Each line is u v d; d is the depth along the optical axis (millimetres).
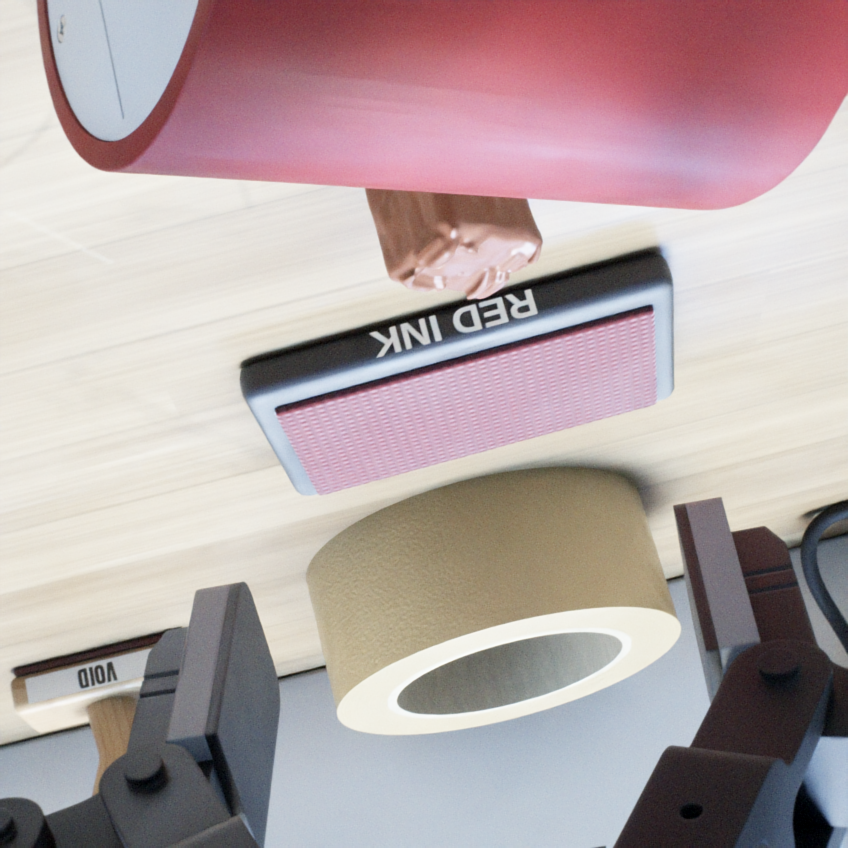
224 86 215
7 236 371
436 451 489
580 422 494
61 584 553
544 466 557
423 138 234
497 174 249
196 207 378
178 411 463
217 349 437
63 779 681
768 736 196
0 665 607
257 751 240
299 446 465
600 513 559
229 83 215
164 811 207
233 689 233
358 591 557
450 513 548
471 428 480
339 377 441
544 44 228
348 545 563
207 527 538
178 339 428
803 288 483
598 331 444
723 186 265
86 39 245
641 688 675
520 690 621
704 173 260
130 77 231
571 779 664
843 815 206
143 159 227
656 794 184
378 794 668
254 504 531
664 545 655
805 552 655
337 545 568
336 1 212
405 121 230
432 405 461
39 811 212
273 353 446
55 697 605
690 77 241
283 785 673
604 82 236
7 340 410
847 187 437
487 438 489
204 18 207
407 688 604
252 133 224
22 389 433
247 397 443
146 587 572
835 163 424
